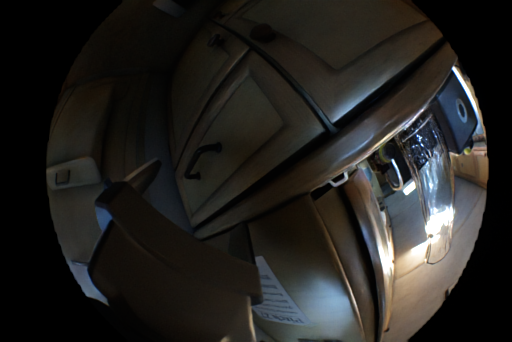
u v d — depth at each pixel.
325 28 0.097
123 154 0.266
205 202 0.261
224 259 0.067
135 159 0.290
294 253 0.142
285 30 0.130
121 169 0.247
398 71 0.060
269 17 0.140
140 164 0.300
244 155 0.190
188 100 0.307
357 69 0.088
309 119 0.125
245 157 0.189
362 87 0.090
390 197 2.497
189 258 0.052
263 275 0.175
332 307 0.107
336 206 0.175
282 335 0.171
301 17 0.110
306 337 0.126
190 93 0.302
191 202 0.319
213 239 0.250
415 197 1.443
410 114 0.065
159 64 0.440
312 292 0.128
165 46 0.362
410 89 0.056
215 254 0.066
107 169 0.203
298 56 0.121
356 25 0.070
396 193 2.379
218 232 0.238
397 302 0.237
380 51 0.064
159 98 0.439
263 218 0.165
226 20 0.201
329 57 0.108
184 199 0.334
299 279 0.139
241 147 0.193
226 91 0.196
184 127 0.323
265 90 0.156
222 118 0.215
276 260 0.159
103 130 0.178
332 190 0.190
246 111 0.183
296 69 0.125
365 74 0.084
